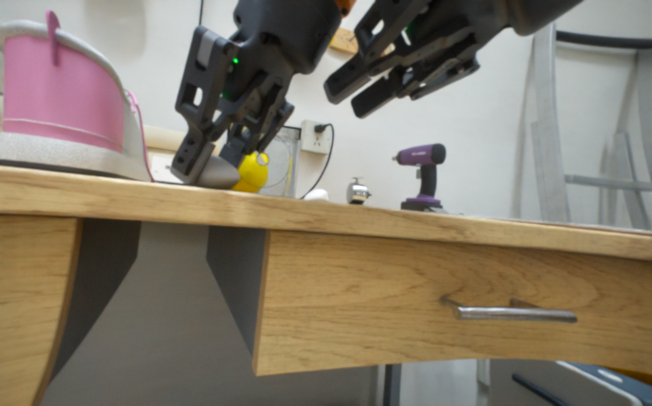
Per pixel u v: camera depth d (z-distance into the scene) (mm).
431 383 1158
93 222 297
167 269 845
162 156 616
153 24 825
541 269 413
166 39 835
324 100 993
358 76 258
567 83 1357
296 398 979
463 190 1198
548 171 1169
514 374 858
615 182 1186
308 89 974
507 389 882
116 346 810
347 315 319
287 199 253
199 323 876
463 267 371
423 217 300
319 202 263
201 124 230
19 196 196
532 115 1307
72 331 286
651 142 1354
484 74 1218
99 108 250
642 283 462
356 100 314
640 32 1437
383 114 1070
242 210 240
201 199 230
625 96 1448
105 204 210
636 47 1396
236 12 247
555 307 421
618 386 743
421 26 231
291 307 298
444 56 259
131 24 809
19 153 229
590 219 1424
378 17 229
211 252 702
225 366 903
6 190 195
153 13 825
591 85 1395
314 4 237
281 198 251
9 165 232
